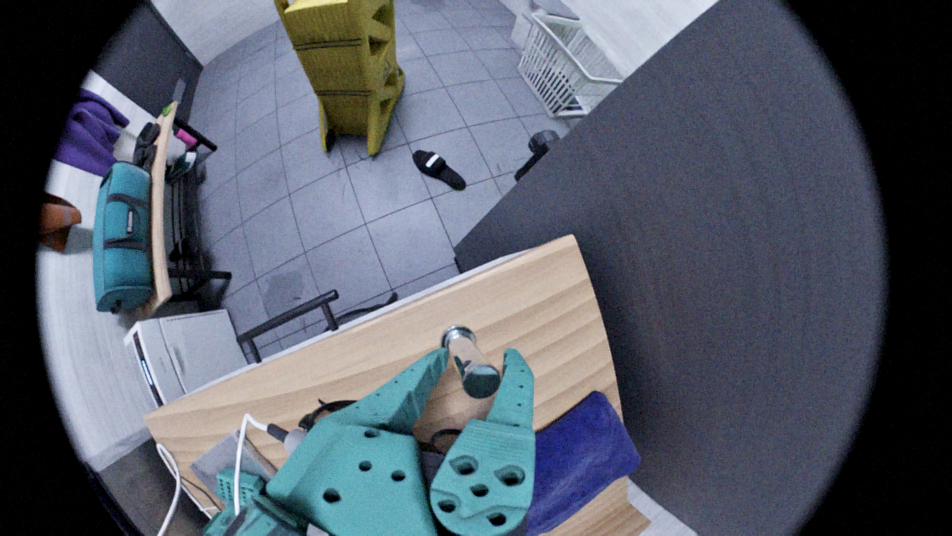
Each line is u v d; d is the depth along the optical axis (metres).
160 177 0.377
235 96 0.794
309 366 0.142
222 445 0.108
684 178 0.093
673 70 0.061
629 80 0.090
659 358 0.158
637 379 0.193
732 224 0.073
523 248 0.346
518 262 0.168
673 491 0.136
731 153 0.058
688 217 0.101
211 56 0.655
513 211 0.325
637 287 0.165
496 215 0.388
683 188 0.096
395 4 0.978
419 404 0.089
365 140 0.953
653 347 0.163
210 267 0.797
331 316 0.244
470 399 0.160
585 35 0.805
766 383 0.056
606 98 0.114
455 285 0.162
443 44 1.028
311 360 0.142
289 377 0.138
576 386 0.175
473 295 0.162
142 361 0.261
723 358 0.093
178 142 0.644
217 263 0.807
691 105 0.065
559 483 0.131
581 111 1.157
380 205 0.962
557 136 0.258
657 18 0.412
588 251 0.211
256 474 0.113
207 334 0.616
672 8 0.303
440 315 0.158
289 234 0.889
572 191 0.197
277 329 0.868
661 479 0.161
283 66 0.855
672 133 0.086
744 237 0.067
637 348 0.184
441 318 0.158
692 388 0.123
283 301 0.878
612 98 0.110
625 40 0.658
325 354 0.144
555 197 0.225
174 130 0.522
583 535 0.175
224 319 0.757
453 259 1.008
